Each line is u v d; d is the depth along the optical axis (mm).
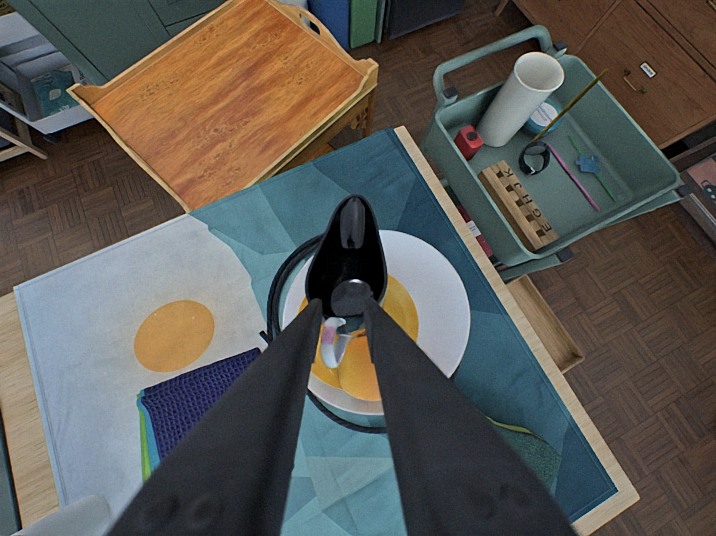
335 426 325
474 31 1447
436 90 419
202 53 697
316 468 314
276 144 636
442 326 279
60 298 356
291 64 692
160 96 664
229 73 683
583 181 461
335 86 678
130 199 1189
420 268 289
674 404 1021
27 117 1113
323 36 684
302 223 386
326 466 315
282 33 716
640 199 411
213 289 362
